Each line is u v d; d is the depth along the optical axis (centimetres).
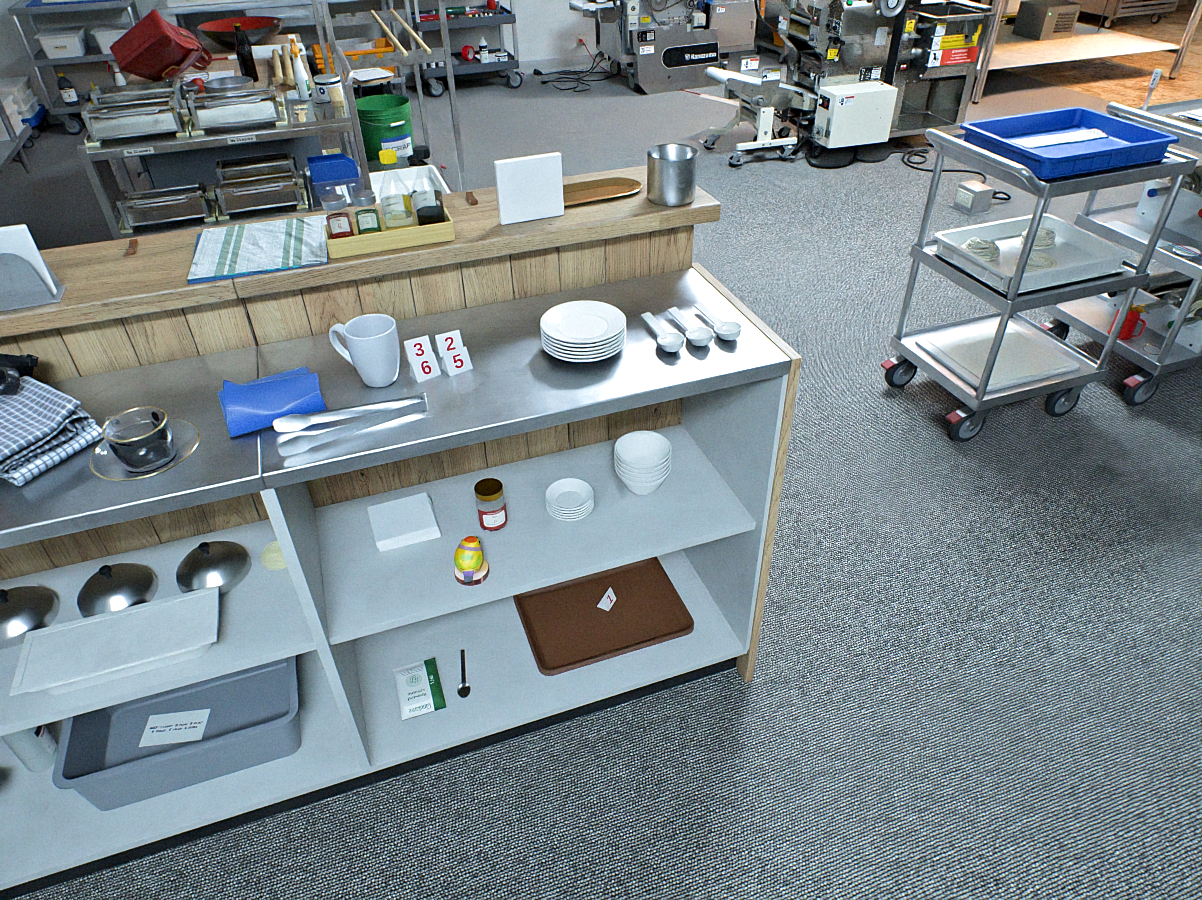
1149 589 212.8
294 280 136.6
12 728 130.3
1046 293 236.7
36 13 527.1
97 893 156.8
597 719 185.2
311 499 168.6
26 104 560.6
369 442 121.5
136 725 172.4
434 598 149.4
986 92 612.6
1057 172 215.1
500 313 153.6
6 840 153.3
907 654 197.8
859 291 353.6
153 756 151.3
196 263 138.0
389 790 172.4
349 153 527.1
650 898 153.8
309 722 172.5
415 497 167.6
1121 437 265.6
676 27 615.2
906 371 286.9
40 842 152.9
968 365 266.8
